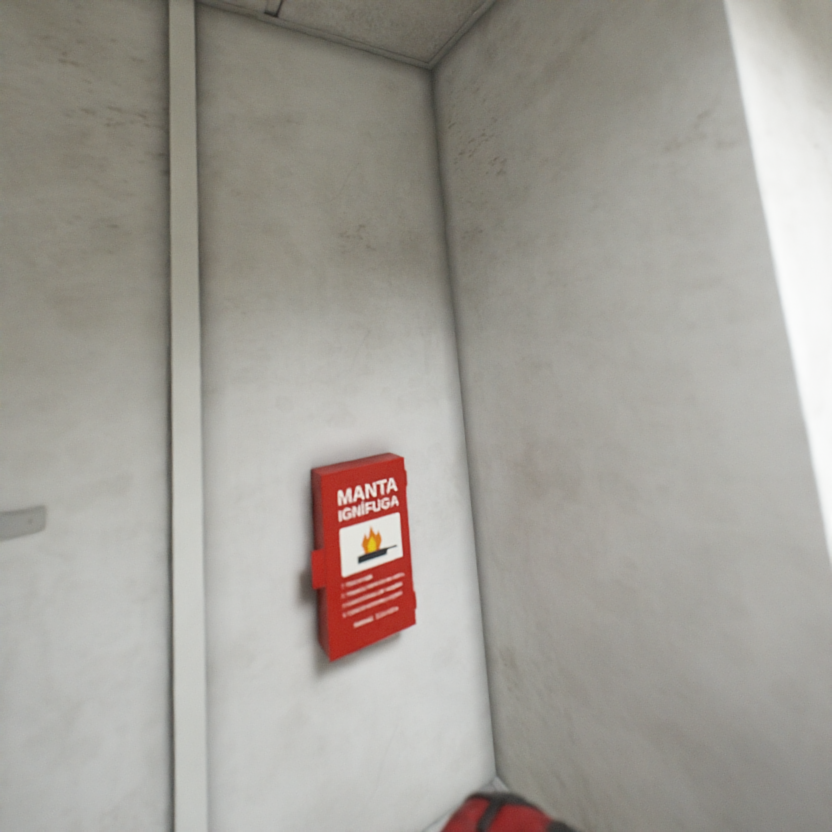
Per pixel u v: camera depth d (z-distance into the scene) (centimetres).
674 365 60.1
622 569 66.8
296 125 91.9
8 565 60.7
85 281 69.9
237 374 78.9
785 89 59.6
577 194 73.8
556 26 77.6
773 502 50.5
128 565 67.1
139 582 67.5
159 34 81.2
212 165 82.3
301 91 93.7
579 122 73.4
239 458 76.9
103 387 69.0
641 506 64.2
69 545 64.1
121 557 66.8
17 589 60.7
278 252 85.9
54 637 61.8
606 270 69.1
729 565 54.4
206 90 83.9
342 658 80.2
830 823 46.3
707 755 56.6
